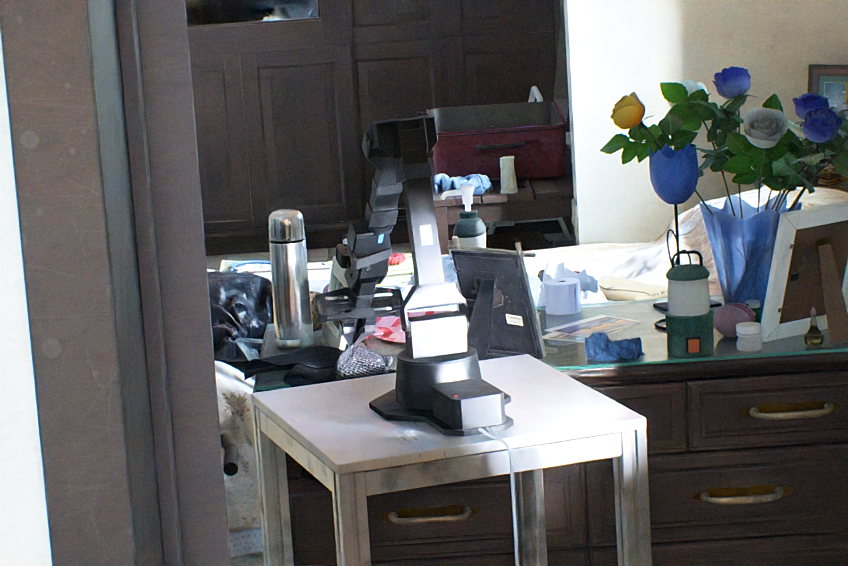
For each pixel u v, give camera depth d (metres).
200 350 1.898
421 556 4.182
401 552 4.182
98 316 1.625
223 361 5.557
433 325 3.698
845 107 4.413
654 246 6.529
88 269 1.618
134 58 1.772
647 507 3.616
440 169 7.789
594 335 4.136
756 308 4.278
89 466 1.645
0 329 1.639
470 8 9.429
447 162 7.773
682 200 4.288
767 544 4.189
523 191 7.594
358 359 4.129
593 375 4.106
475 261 4.152
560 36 8.308
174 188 1.871
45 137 1.600
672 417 4.143
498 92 9.493
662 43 7.259
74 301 1.622
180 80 1.857
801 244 4.124
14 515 1.664
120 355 1.657
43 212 1.610
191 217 1.878
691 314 4.100
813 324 4.127
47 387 1.634
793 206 4.337
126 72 1.774
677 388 4.132
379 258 3.945
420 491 4.161
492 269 4.135
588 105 7.292
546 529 4.178
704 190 7.348
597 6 7.234
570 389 3.783
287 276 4.334
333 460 3.467
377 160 3.780
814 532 4.197
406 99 9.493
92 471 1.646
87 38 1.588
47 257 1.616
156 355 1.816
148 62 1.850
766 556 4.191
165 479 1.835
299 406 3.787
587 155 7.322
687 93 4.498
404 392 3.697
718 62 7.272
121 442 1.642
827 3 7.242
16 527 1.666
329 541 4.177
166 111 1.859
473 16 9.440
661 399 4.136
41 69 1.592
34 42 1.588
